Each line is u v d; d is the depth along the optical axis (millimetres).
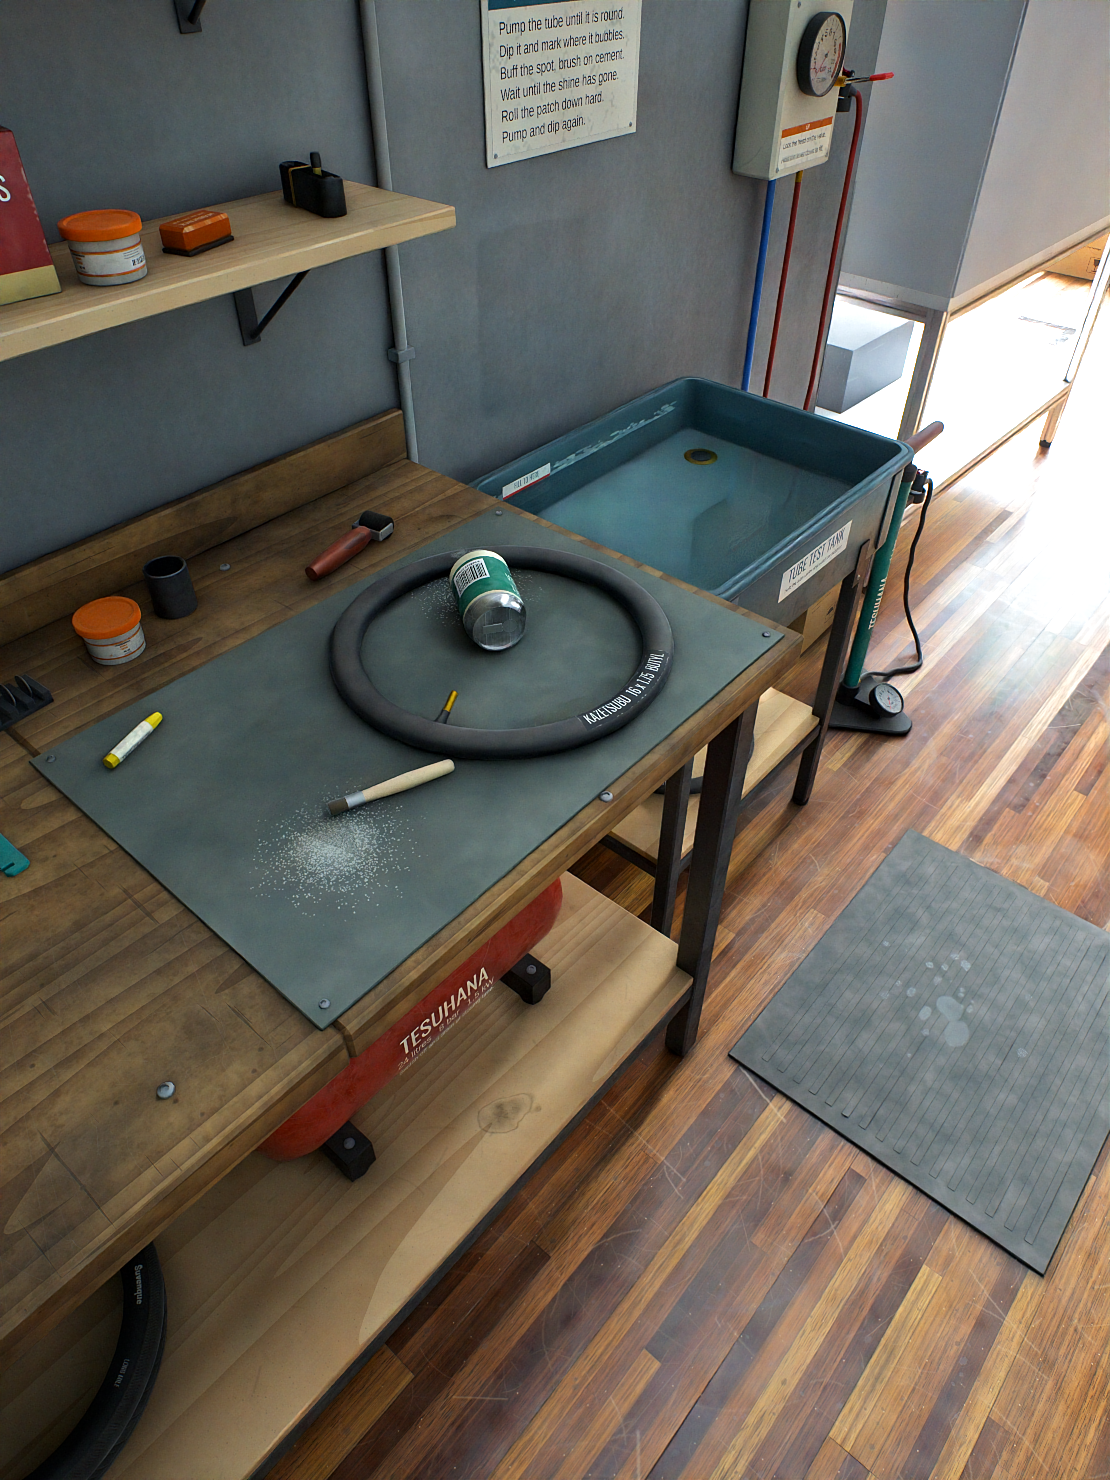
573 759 915
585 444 1597
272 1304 1132
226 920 774
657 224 1600
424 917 778
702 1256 1401
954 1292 1365
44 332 767
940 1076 1605
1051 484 3149
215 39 952
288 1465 1211
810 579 1454
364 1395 1269
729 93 1590
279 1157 1129
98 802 869
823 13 1524
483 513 1261
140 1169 630
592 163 1424
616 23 1332
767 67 1552
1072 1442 1232
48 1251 591
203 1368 1082
